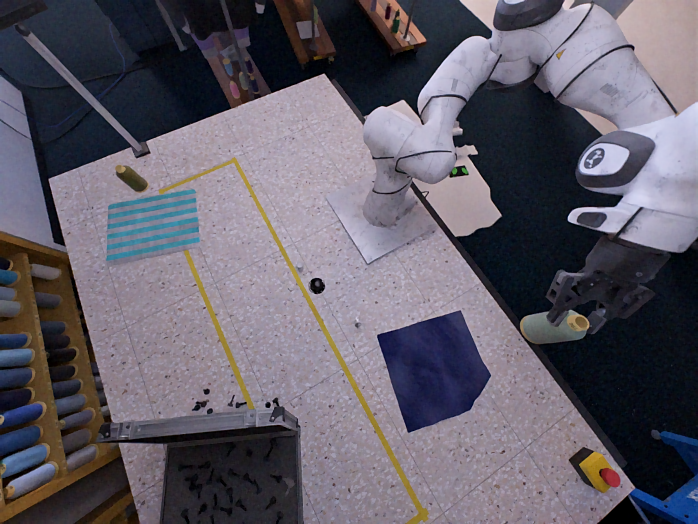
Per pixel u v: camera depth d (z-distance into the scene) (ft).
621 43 1.368
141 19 6.838
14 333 2.908
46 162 6.296
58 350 3.135
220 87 7.213
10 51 7.464
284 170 3.303
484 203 6.237
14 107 6.224
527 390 2.557
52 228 5.557
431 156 1.862
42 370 2.797
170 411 2.422
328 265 2.915
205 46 6.212
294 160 3.356
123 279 2.806
